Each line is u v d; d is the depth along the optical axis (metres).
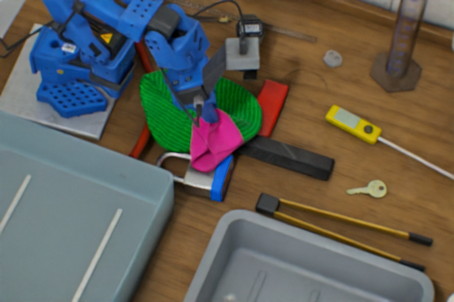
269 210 1.408
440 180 1.448
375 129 1.469
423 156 1.465
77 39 1.354
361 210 1.425
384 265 1.320
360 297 1.363
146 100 1.466
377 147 1.470
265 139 1.458
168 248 1.394
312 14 1.572
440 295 1.370
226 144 1.409
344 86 1.515
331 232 1.396
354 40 1.552
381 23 1.560
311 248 1.341
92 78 1.423
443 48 1.549
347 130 1.475
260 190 1.436
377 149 1.468
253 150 1.454
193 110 1.373
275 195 1.433
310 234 1.338
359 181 1.445
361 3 1.555
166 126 1.454
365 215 1.422
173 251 1.392
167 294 1.364
